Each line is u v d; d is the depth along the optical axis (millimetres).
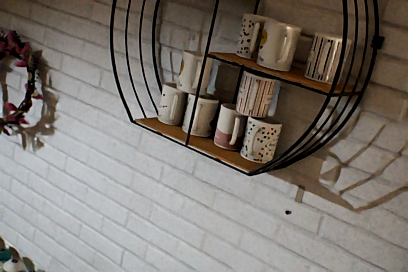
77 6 1789
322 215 1333
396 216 1225
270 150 1306
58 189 1934
